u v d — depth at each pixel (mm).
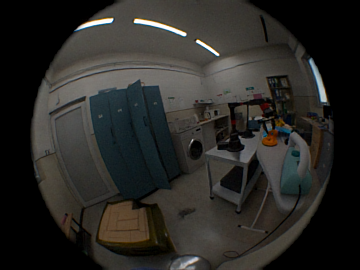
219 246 428
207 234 617
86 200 954
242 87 2450
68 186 679
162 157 1614
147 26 792
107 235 294
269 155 332
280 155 286
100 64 1011
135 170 1295
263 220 475
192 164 1920
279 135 466
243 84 2380
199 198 1204
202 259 216
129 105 1218
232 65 2304
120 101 1122
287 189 113
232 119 807
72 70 570
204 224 760
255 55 1563
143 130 1245
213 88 3246
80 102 977
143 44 1324
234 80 2545
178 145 1834
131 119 1260
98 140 939
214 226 695
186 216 934
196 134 1986
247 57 1805
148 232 421
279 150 323
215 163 2046
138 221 527
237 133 863
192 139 1893
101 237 243
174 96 2374
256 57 1580
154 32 1031
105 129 1007
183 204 1154
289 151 190
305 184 64
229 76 2606
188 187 1510
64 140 772
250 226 502
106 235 289
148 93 1411
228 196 860
